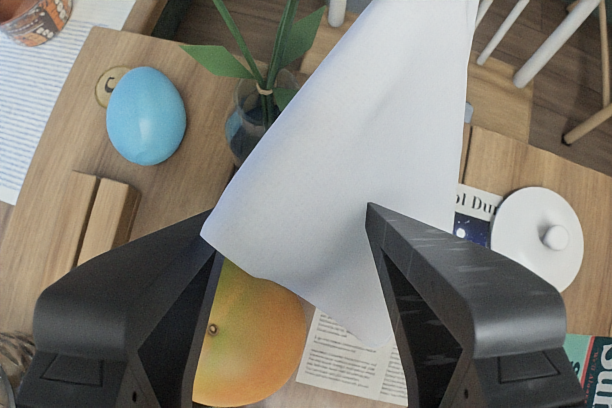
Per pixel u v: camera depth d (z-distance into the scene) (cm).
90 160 33.2
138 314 7.5
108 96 34.3
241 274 24.1
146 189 33.0
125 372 6.9
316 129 10.9
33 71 48.0
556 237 30.3
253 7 121.4
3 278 30.7
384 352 31.6
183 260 9.9
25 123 46.5
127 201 30.2
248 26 119.9
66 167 33.0
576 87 123.6
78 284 7.7
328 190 11.6
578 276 33.7
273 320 23.5
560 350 7.2
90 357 7.0
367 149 12.5
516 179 35.2
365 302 18.8
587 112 122.0
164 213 32.8
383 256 12.8
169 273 9.1
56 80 47.9
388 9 11.8
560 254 32.1
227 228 10.5
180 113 30.3
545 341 7.2
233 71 20.5
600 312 33.2
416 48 12.1
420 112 14.2
